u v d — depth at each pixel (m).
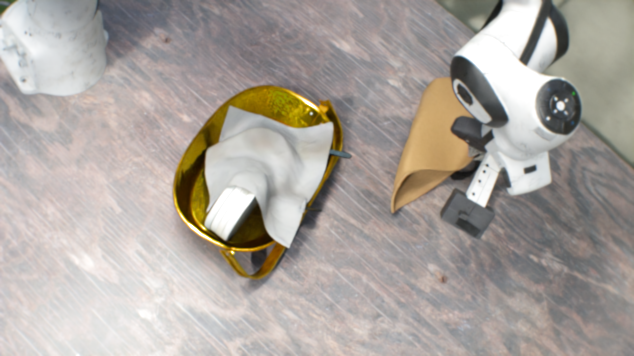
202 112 1.121
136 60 1.136
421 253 1.103
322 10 1.304
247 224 1.024
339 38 1.280
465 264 1.115
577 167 1.290
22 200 0.964
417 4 1.385
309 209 0.992
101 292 0.934
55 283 0.921
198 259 0.998
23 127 1.020
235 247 0.968
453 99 1.205
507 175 0.935
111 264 0.958
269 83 1.185
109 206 0.999
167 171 1.053
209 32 1.205
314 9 1.299
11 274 0.908
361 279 1.053
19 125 1.020
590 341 1.108
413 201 1.147
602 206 1.260
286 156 1.047
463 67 0.839
